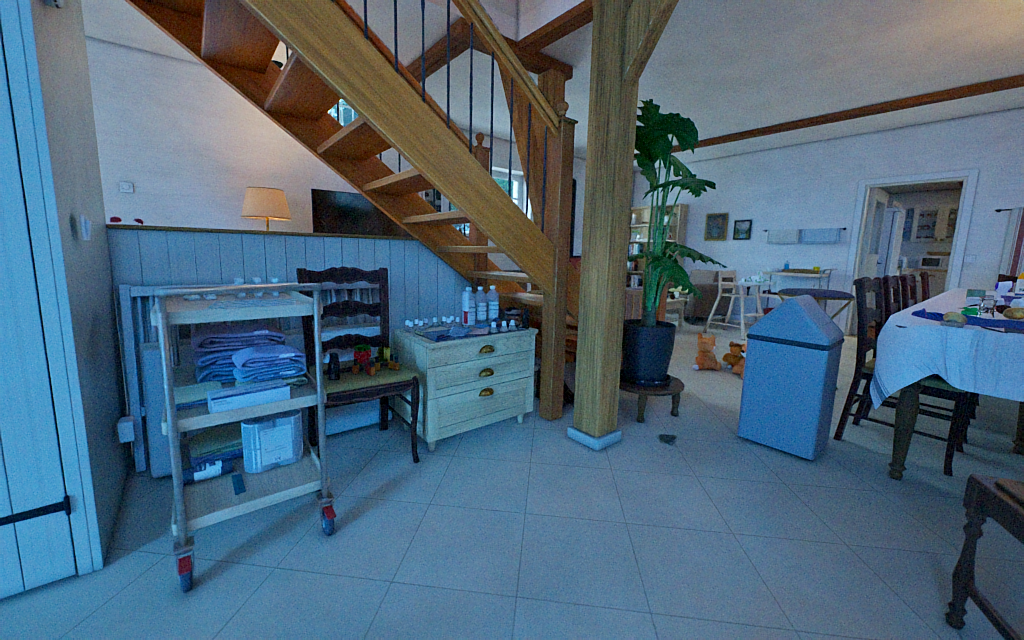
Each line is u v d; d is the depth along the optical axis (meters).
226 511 1.303
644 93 4.131
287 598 1.202
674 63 3.473
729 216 6.637
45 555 1.209
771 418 2.196
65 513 1.225
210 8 1.524
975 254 4.591
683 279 2.266
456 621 1.140
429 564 1.344
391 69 1.665
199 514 1.314
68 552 1.240
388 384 1.852
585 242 2.129
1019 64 3.352
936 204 8.033
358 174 2.448
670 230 7.265
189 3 1.796
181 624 1.111
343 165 2.388
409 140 1.750
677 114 1.980
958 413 1.932
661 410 2.732
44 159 1.112
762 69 3.546
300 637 1.082
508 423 2.468
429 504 1.662
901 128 4.991
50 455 1.190
